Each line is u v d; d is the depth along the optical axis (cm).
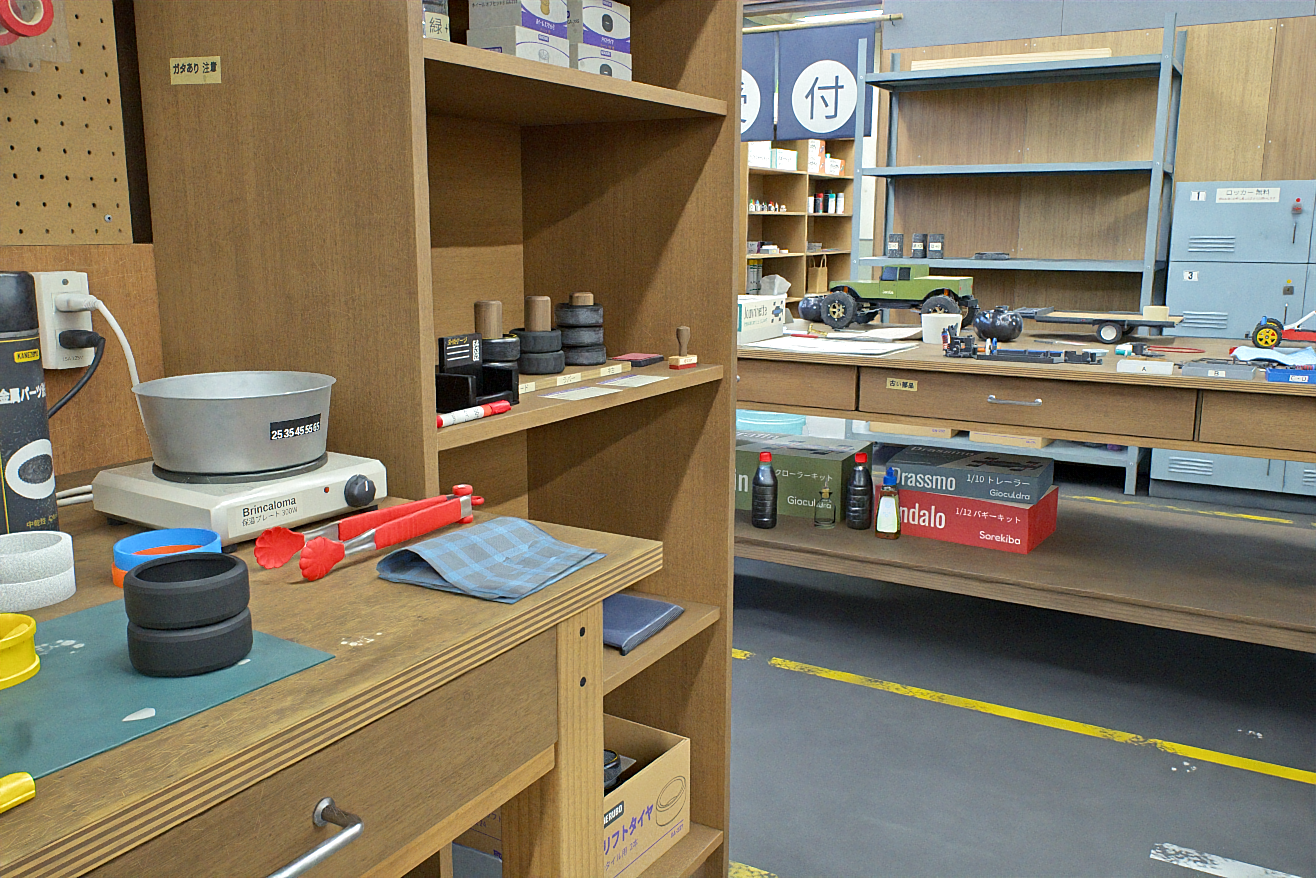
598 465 165.2
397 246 96.5
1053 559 265.0
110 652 62.2
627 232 156.1
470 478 160.3
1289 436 217.1
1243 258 399.4
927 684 253.6
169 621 58.0
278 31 99.5
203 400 82.3
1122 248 460.2
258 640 64.0
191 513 81.2
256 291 106.5
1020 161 475.0
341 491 88.9
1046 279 477.5
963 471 275.7
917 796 203.9
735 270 149.4
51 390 105.5
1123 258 460.7
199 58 105.2
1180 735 228.5
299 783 59.2
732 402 152.6
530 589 72.3
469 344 115.8
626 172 154.6
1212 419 223.5
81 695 56.5
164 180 110.7
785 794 204.5
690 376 143.7
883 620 294.7
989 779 210.2
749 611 301.3
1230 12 427.2
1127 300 462.5
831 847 187.1
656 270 154.7
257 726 53.4
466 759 71.6
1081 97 458.8
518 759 76.7
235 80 103.3
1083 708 241.2
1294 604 233.8
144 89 110.0
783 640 280.3
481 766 73.1
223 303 109.2
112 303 110.0
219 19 103.1
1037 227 475.9
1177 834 191.3
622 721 167.4
